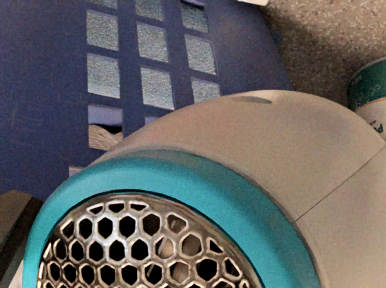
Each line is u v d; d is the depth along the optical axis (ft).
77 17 1.318
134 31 1.364
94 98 1.220
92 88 1.934
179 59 1.374
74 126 1.166
